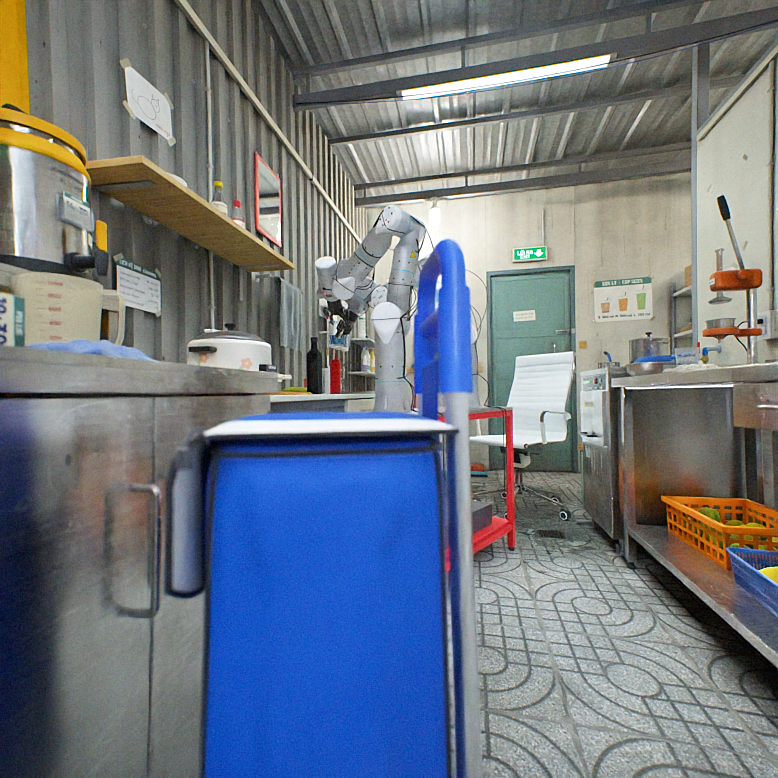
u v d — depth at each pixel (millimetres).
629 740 986
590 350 4102
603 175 3618
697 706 1093
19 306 454
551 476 3956
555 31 2401
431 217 3884
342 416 416
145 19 1522
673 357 2068
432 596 331
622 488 2018
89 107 1280
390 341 1590
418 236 1700
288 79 2645
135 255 1410
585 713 1063
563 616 1504
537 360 3107
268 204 2298
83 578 487
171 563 302
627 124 3290
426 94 2530
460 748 369
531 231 4225
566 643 1346
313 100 2654
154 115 1512
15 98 1068
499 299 4313
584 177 3647
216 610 315
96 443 503
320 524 312
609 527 2064
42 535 442
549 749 959
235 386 776
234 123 2024
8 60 1058
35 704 438
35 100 1136
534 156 3675
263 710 303
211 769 309
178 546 319
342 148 3531
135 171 1169
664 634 1401
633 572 1866
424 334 505
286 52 2591
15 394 1045
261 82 2287
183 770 651
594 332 4097
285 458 322
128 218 1399
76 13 1263
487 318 4301
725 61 2730
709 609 1562
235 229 1567
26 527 427
